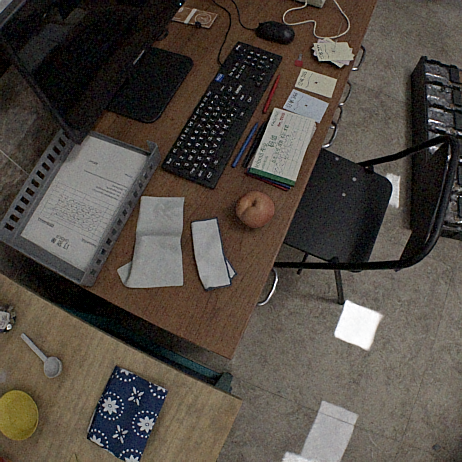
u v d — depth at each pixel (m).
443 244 1.532
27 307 0.693
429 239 0.732
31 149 0.778
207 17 0.976
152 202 0.789
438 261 1.507
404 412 1.311
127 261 0.754
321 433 1.296
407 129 1.724
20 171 0.771
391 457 1.256
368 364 1.378
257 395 1.349
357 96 1.788
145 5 0.737
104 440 0.598
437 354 1.381
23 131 0.731
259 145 0.814
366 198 1.113
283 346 1.408
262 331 1.428
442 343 1.394
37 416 0.605
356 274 1.496
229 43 0.946
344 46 0.922
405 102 1.779
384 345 1.400
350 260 1.051
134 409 0.612
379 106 1.769
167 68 0.907
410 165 1.659
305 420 1.314
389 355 1.386
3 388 0.639
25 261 0.908
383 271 1.498
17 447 0.603
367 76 1.833
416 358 1.379
